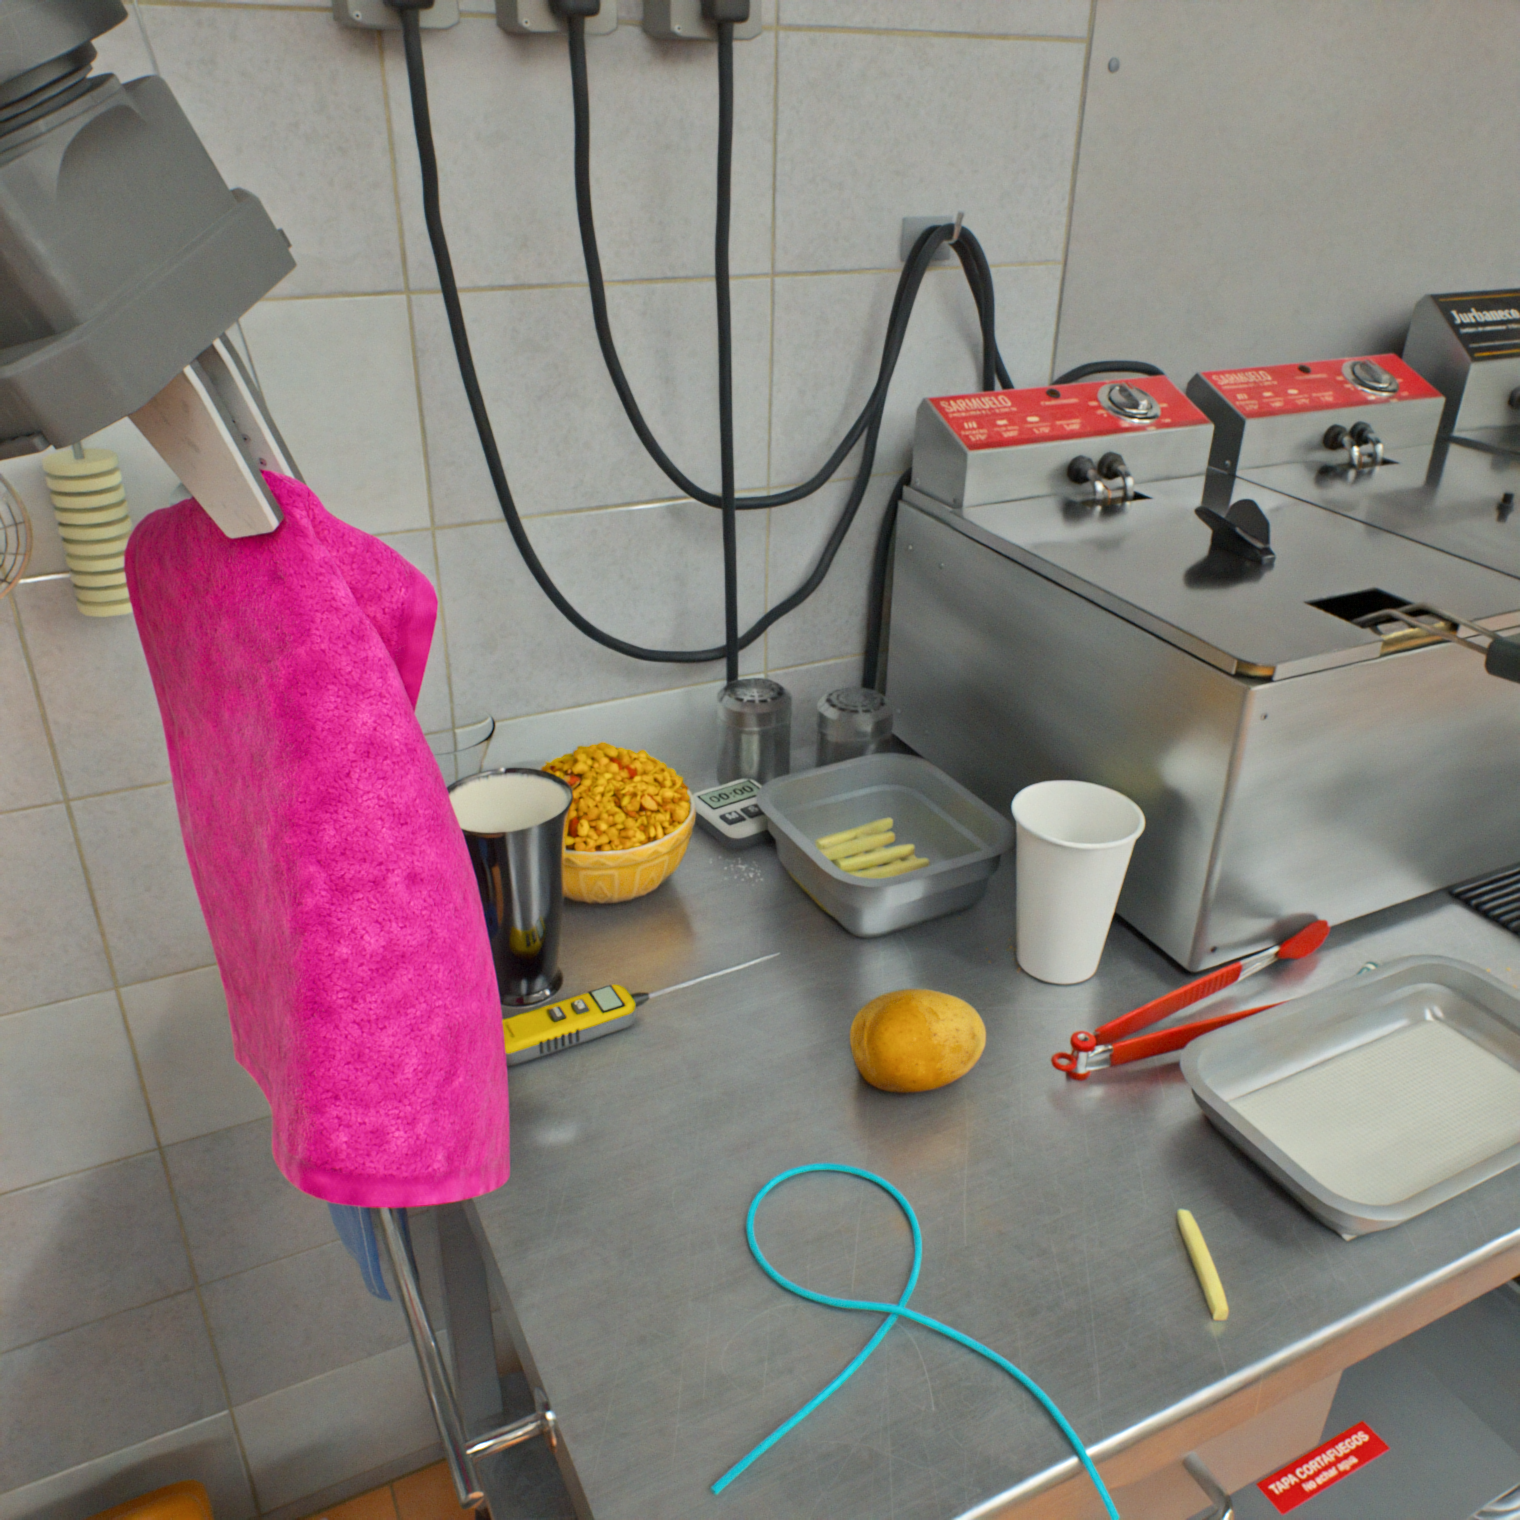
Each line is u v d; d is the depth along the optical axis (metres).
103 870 1.044
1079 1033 0.841
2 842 0.999
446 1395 0.652
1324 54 1.240
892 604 1.204
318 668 0.446
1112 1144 0.796
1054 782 0.937
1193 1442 0.659
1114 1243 0.729
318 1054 0.465
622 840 0.956
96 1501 1.316
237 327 0.874
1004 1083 0.842
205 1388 1.318
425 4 0.823
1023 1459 0.614
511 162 0.957
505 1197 0.747
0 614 0.931
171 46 0.835
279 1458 1.406
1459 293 1.365
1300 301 1.359
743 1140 0.791
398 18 0.841
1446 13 1.285
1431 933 1.002
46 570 0.932
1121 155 1.186
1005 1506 0.598
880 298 1.140
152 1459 1.326
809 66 1.026
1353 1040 0.879
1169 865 0.927
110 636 0.971
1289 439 1.232
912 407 1.202
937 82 1.079
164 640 0.490
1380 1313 0.699
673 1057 0.856
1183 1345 0.672
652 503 1.127
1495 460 1.270
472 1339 1.297
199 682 0.485
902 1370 0.655
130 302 0.360
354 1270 1.341
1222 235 1.276
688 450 1.119
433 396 1.003
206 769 0.501
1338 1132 0.806
